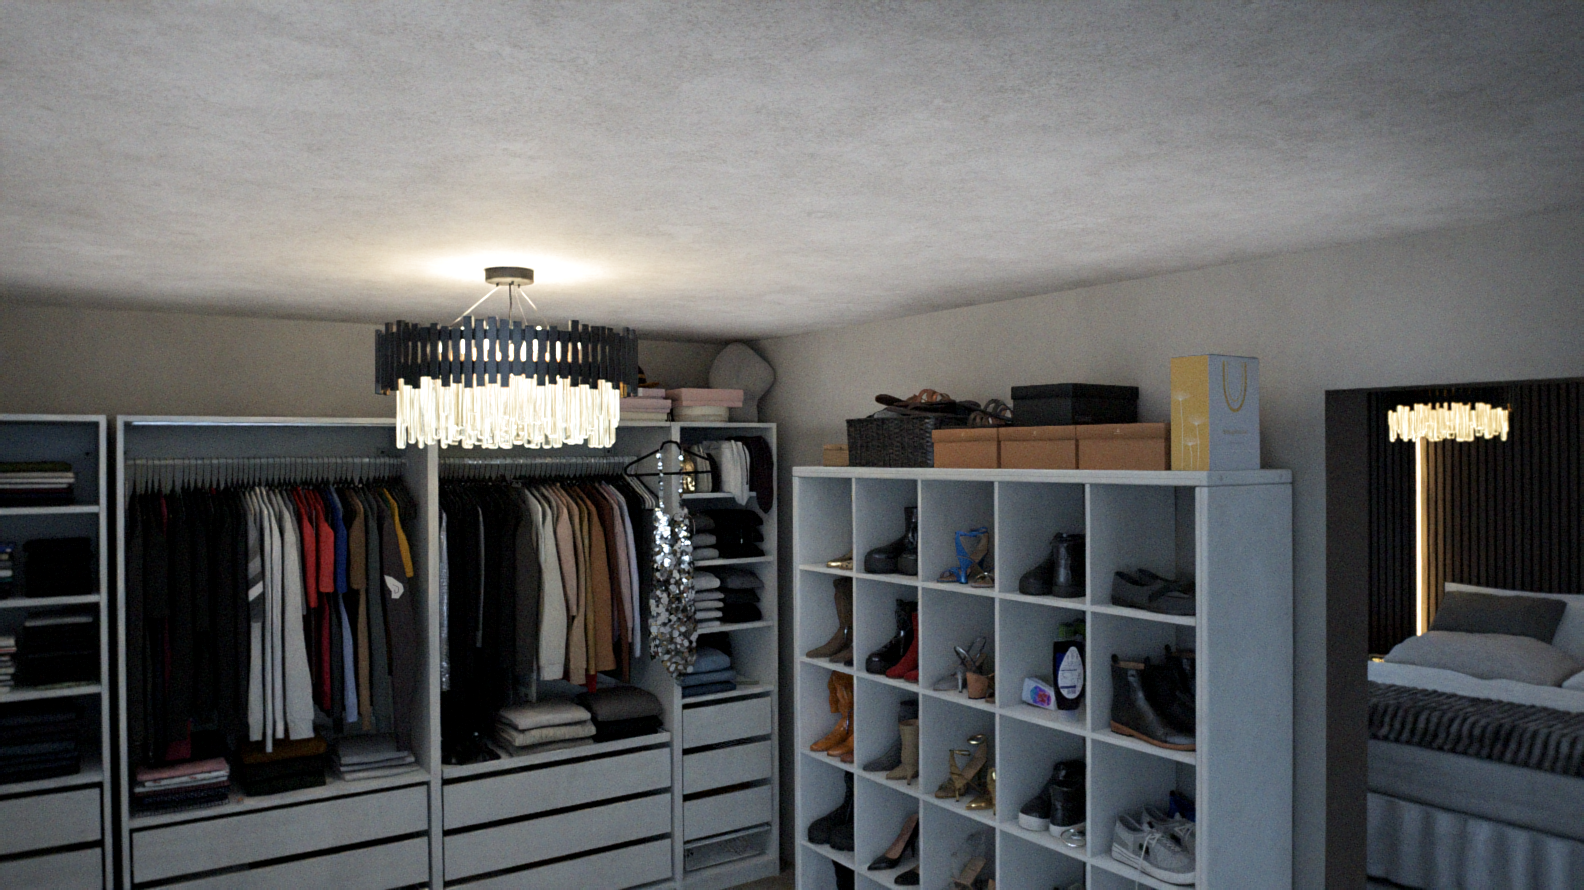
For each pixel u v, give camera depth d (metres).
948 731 3.612
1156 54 1.439
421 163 1.958
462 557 4.103
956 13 1.304
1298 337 2.898
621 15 1.304
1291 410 2.915
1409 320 2.653
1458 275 2.556
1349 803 2.899
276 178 2.046
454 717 4.059
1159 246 2.805
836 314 4.165
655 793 4.541
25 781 3.223
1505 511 5.972
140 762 3.539
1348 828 2.896
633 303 3.820
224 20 1.294
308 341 4.210
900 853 3.850
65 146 1.804
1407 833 4.430
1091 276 3.287
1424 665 5.590
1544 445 5.798
